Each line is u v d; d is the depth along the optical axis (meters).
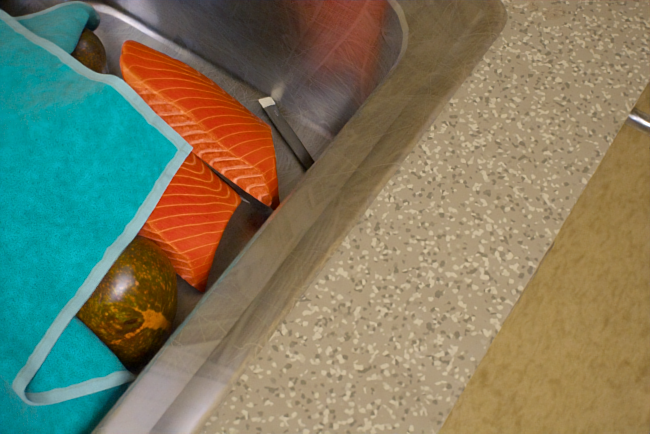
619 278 1.380
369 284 0.386
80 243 0.469
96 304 0.467
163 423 0.346
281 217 0.400
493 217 0.408
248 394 0.357
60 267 0.465
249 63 0.626
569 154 0.429
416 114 0.433
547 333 1.325
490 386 1.276
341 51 0.547
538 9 0.480
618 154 1.509
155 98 0.499
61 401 0.448
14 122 0.468
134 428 0.345
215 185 0.544
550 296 1.358
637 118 0.695
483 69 0.455
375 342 0.372
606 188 1.470
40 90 0.479
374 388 0.361
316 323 0.375
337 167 0.416
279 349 0.368
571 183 0.420
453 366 0.368
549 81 0.453
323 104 0.608
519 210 0.410
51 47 0.507
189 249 0.526
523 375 1.287
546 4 0.482
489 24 0.467
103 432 0.344
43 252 0.463
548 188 0.418
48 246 0.464
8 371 0.432
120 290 0.467
